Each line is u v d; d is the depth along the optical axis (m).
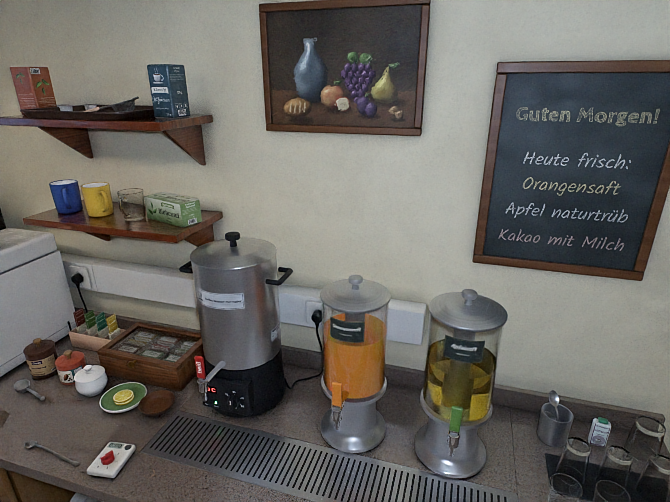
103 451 1.112
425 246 1.253
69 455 1.128
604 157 1.028
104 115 1.117
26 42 1.406
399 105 1.122
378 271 1.327
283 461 1.109
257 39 1.183
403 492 1.025
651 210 1.034
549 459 1.104
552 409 1.186
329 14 1.093
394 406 1.292
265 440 1.173
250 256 1.115
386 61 1.093
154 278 1.523
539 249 1.149
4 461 1.116
